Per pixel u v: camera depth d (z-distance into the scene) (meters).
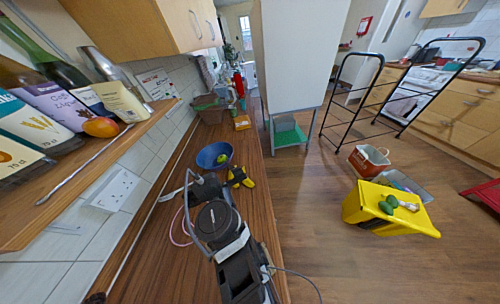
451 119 1.545
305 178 1.595
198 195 0.216
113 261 0.402
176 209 0.552
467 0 1.435
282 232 1.181
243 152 0.791
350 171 1.605
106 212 0.407
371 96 2.511
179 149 0.832
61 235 0.318
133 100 0.384
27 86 0.263
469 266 0.905
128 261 0.429
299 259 1.027
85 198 0.371
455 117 1.511
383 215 0.811
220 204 0.198
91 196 0.379
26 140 0.258
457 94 1.467
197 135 1.002
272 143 1.725
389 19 1.906
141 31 0.459
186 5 0.676
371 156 1.504
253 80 4.530
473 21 1.568
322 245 1.079
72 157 0.295
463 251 0.965
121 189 0.442
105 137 0.339
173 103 0.556
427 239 1.038
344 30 3.508
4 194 0.227
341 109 2.860
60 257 0.311
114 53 0.490
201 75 1.446
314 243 1.095
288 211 1.317
